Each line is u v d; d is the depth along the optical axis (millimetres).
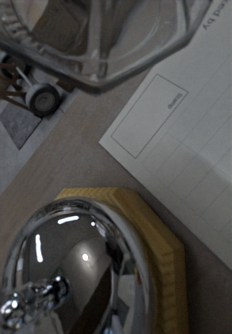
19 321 101
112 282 107
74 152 203
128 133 176
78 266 114
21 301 103
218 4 159
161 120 164
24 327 123
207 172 142
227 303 129
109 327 104
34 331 119
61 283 116
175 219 149
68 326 110
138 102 176
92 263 112
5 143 1690
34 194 218
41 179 217
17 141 1617
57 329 112
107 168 182
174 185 151
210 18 160
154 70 174
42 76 1613
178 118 158
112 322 104
